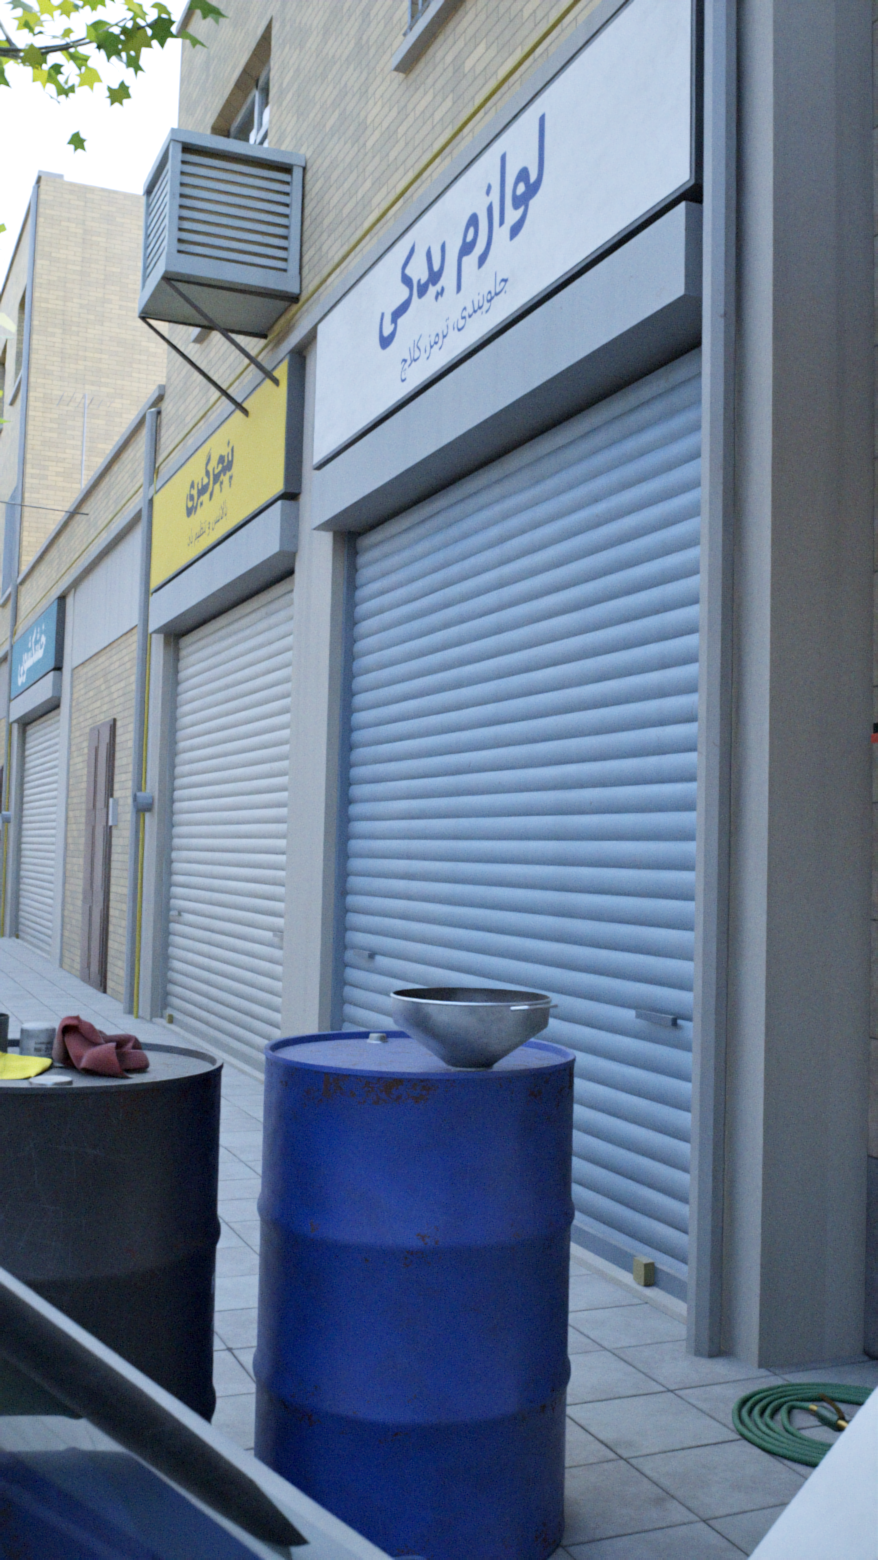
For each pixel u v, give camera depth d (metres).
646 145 4.104
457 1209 2.430
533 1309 2.500
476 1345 2.429
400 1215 2.422
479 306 5.161
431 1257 2.416
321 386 6.860
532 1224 2.502
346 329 6.551
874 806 3.702
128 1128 2.233
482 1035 2.390
